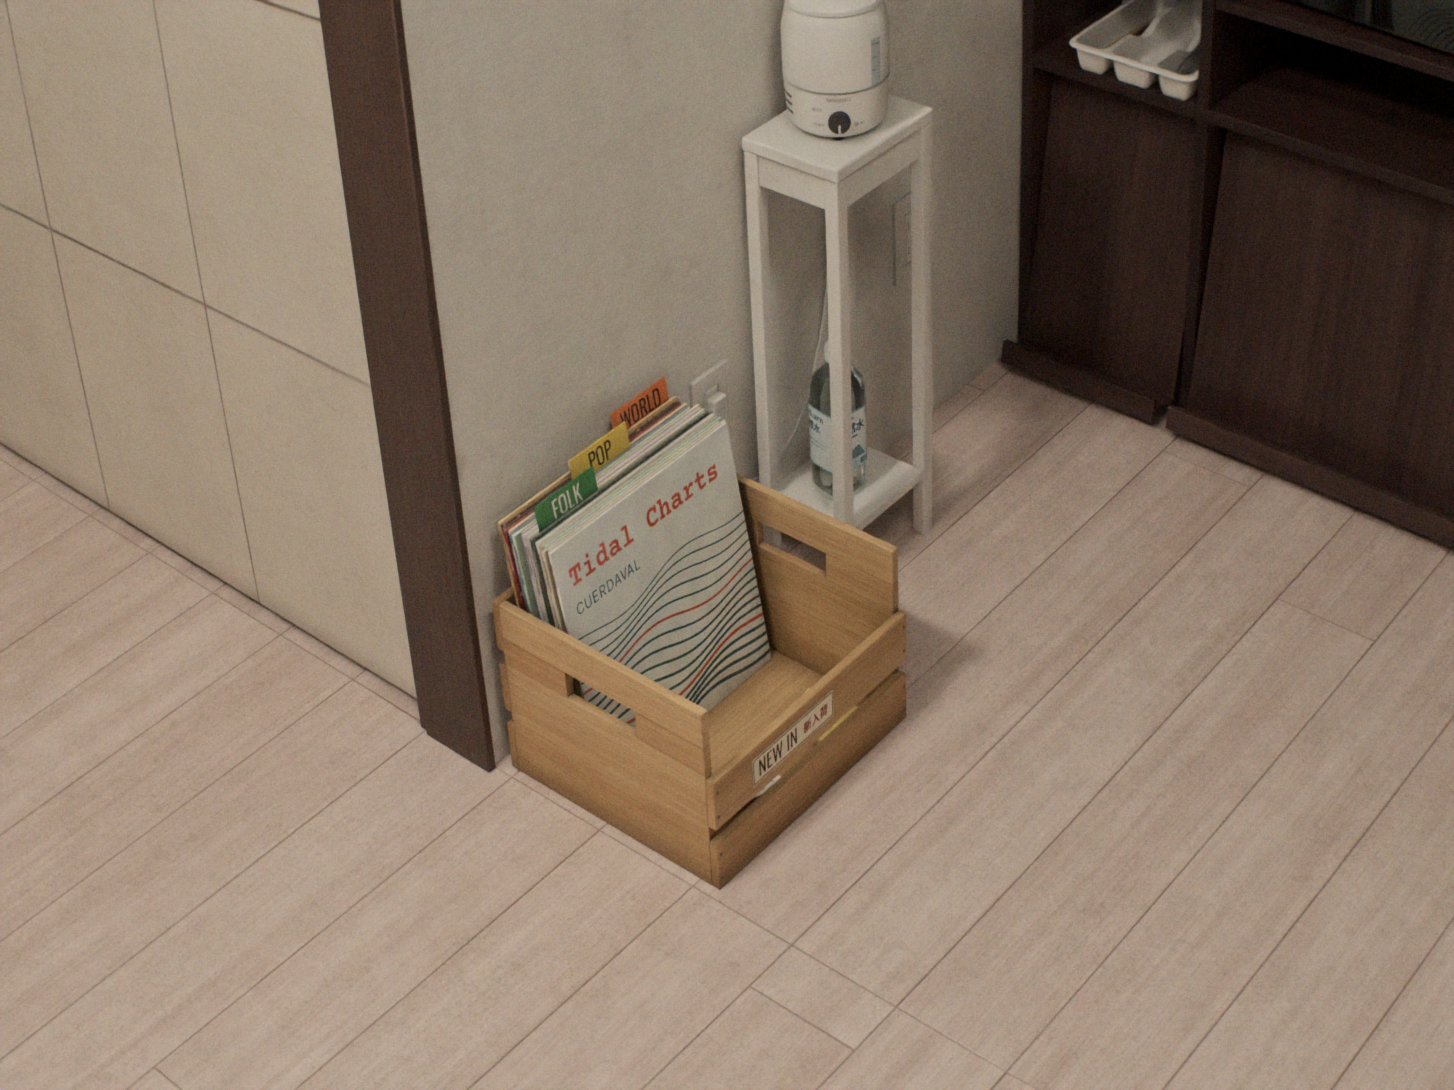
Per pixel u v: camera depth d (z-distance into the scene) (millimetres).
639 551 2700
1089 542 3095
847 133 2730
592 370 2718
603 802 2702
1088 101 3260
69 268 3040
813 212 2970
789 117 2767
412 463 2609
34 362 3238
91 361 3113
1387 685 2821
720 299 2872
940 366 3347
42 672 3007
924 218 2873
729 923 2575
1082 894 2574
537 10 2444
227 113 2610
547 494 2679
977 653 2924
